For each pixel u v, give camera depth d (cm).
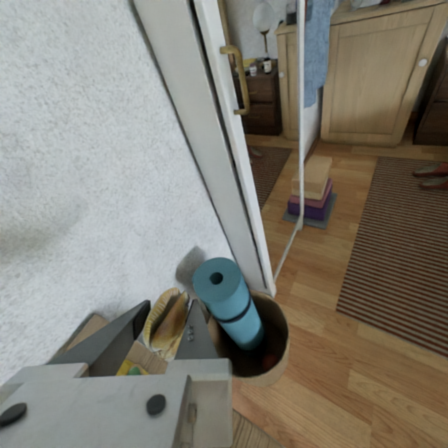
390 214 131.4
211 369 10.1
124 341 14.5
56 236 38.3
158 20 39.6
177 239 65.4
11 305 35.4
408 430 78.2
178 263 68.1
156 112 49.9
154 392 8.1
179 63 43.5
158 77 48.4
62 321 42.4
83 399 8.0
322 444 80.0
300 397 88.8
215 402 9.8
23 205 33.8
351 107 156.6
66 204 38.6
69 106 36.0
